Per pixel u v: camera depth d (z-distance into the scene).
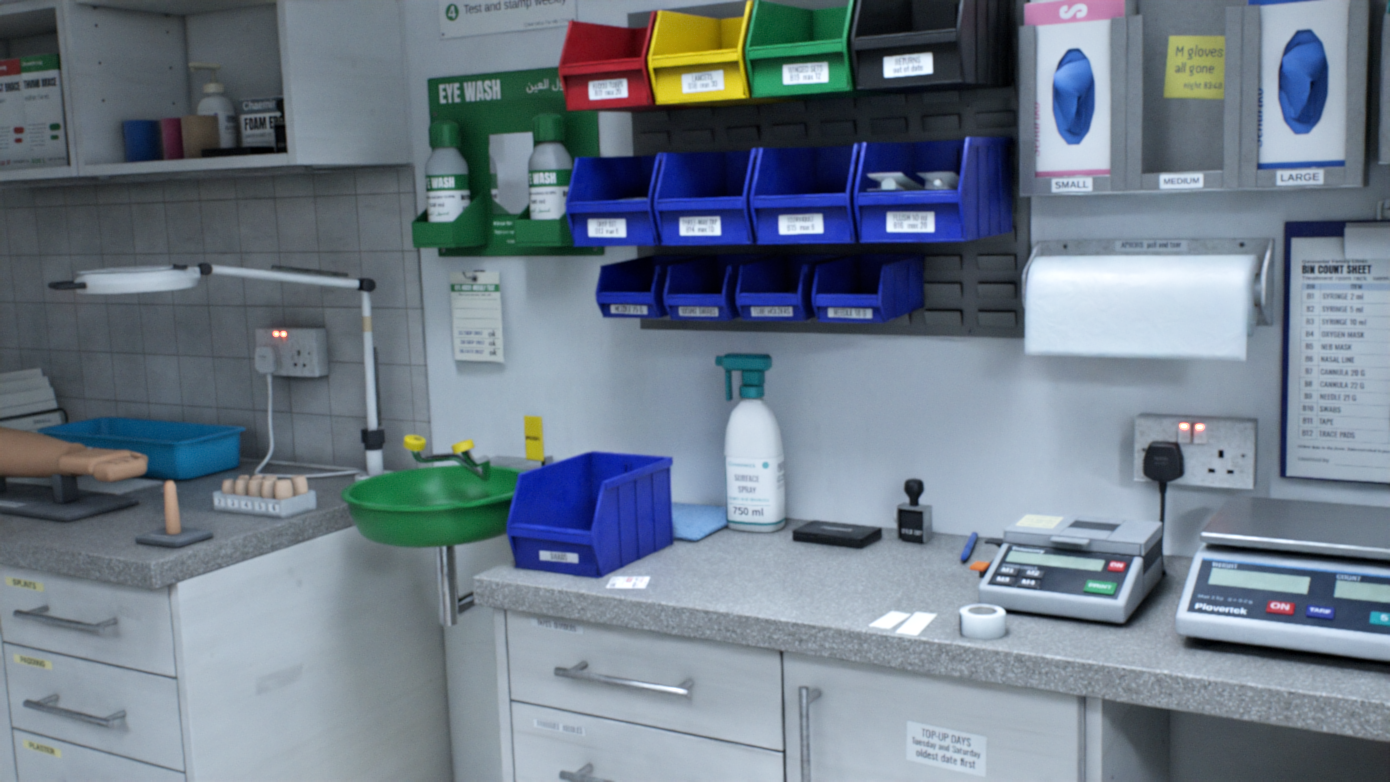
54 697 2.150
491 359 2.329
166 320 2.734
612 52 2.034
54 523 2.202
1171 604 1.617
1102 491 1.862
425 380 2.421
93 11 2.397
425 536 2.015
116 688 2.079
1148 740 1.724
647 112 2.103
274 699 2.144
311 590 2.203
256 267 2.589
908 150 1.876
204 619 2.020
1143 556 1.613
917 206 1.706
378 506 2.007
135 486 2.444
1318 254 1.680
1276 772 1.780
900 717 1.602
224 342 2.660
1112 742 1.552
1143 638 1.503
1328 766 1.747
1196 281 1.668
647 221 1.903
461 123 2.305
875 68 1.709
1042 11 1.746
